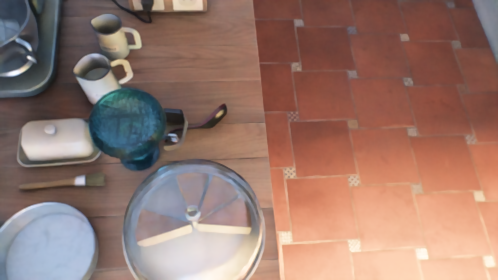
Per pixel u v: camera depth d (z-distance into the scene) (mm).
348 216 1951
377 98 2257
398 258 1886
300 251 1860
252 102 1106
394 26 2494
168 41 1167
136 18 1192
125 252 812
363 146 2120
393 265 1870
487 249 1942
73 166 984
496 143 2202
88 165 989
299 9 2485
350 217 1950
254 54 1175
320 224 1922
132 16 1195
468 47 2475
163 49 1154
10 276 866
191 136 1046
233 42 1186
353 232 1920
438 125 2217
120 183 977
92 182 962
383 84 2301
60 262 886
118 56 1109
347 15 2499
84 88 1002
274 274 918
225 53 1167
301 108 2185
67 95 1065
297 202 1959
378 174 2059
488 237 1968
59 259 889
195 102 1090
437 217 1989
